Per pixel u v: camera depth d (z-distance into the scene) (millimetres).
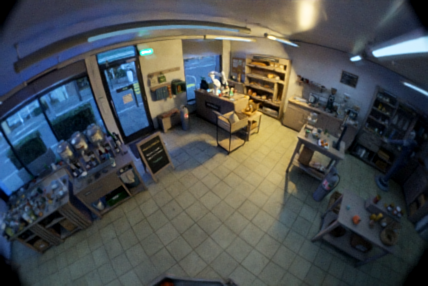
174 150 3390
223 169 2880
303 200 2154
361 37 716
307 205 2061
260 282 1225
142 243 1661
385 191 1781
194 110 4941
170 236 1797
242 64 4813
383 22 263
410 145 1174
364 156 2620
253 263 1452
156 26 802
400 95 1495
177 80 3911
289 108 3743
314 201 2097
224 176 2734
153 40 1932
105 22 723
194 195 2402
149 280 1233
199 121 4482
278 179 2594
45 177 1898
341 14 478
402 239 789
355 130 2494
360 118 2646
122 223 1879
